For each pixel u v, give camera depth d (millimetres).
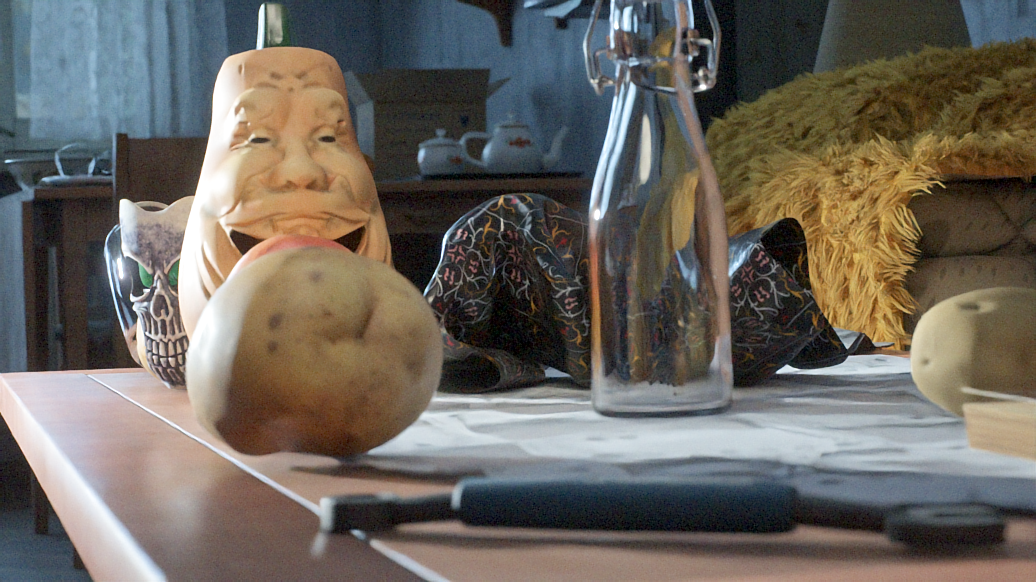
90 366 4704
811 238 1916
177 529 590
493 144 4841
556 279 1107
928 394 824
